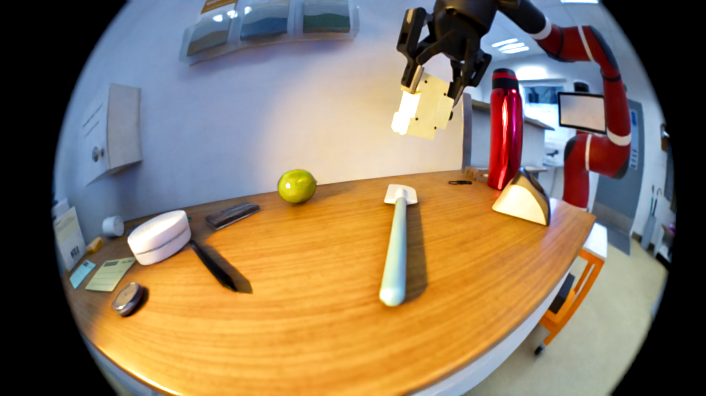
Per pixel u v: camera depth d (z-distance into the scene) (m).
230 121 0.323
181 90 0.250
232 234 0.210
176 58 0.208
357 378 0.067
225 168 0.351
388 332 0.093
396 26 0.345
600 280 0.607
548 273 0.106
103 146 0.107
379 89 0.395
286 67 0.321
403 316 0.103
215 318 0.091
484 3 0.097
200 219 0.261
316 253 0.173
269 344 0.082
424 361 0.072
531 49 1.668
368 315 0.106
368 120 0.414
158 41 0.151
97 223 0.186
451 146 0.501
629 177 0.726
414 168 0.488
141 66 0.155
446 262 0.148
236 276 0.137
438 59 0.404
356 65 0.362
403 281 0.116
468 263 0.143
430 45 0.157
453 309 0.102
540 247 0.141
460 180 0.384
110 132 0.118
